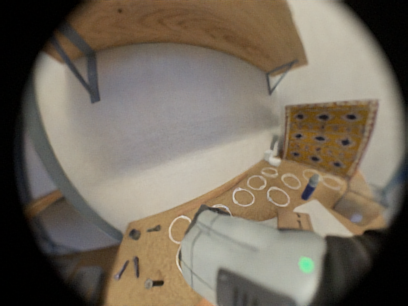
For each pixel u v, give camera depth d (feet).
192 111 0.611
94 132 0.286
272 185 0.734
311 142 0.660
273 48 0.420
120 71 0.272
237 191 0.802
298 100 0.947
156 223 0.532
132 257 0.229
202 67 0.534
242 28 0.276
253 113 0.952
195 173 0.759
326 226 0.190
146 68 0.354
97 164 0.328
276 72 0.845
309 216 0.305
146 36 0.220
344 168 0.334
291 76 0.856
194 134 0.668
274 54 0.497
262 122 1.093
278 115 1.356
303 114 0.650
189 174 0.732
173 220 0.571
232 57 0.618
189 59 0.465
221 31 0.311
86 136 0.254
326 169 0.523
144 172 0.535
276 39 0.311
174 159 0.636
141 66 0.332
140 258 0.241
